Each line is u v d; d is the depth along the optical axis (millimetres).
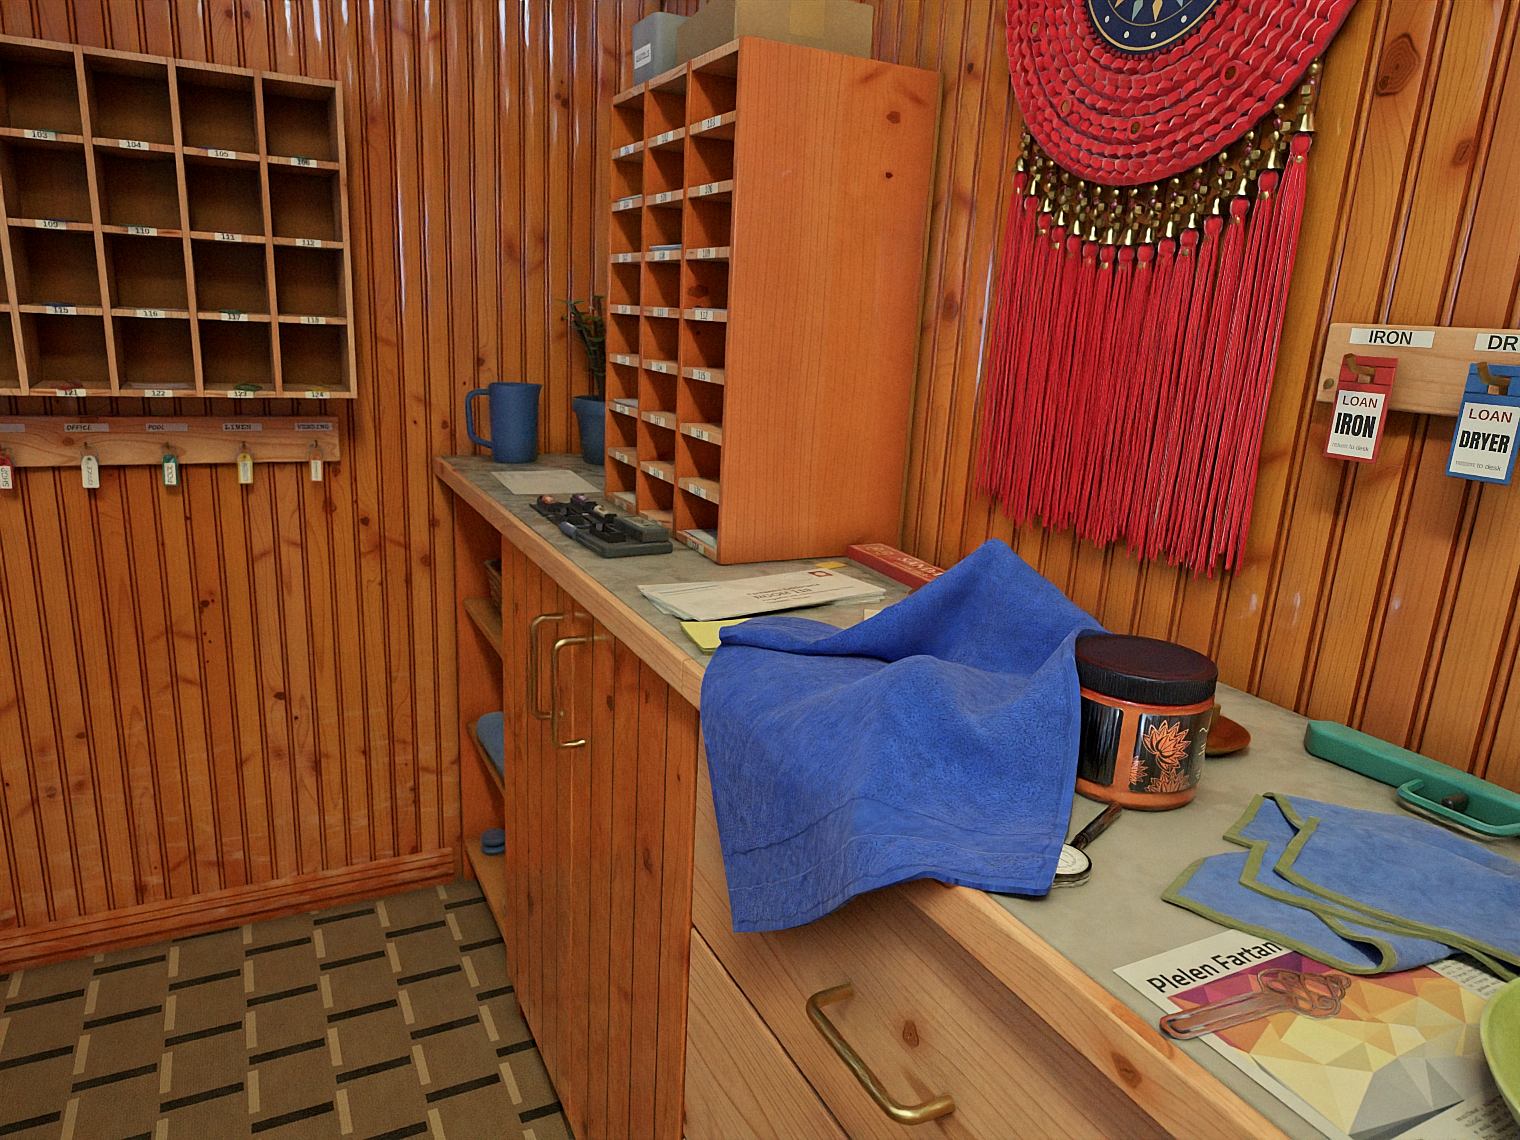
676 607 997
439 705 2032
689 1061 973
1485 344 675
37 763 1733
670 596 1033
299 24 1637
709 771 812
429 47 1728
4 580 1646
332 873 2011
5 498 1618
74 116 1530
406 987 1796
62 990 1743
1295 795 680
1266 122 821
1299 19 768
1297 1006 461
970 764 638
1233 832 618
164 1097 1527
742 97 1070
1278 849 571
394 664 1968
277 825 1944
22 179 1521
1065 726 635
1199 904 537
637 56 1376
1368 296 758
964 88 1145
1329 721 754
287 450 1769
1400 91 727
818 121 1116
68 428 1616
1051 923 519
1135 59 907
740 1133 876
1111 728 635
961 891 546
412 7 1704
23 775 1728
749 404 1165
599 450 1875
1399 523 750
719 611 991
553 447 2003
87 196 1562
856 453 1248
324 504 1837
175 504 1729
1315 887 547
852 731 671
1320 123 781
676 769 948
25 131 1397
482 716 1963
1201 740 641
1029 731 633
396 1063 1619
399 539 1913
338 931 1942
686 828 937
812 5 1131
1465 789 659
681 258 1236
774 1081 807
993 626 788
